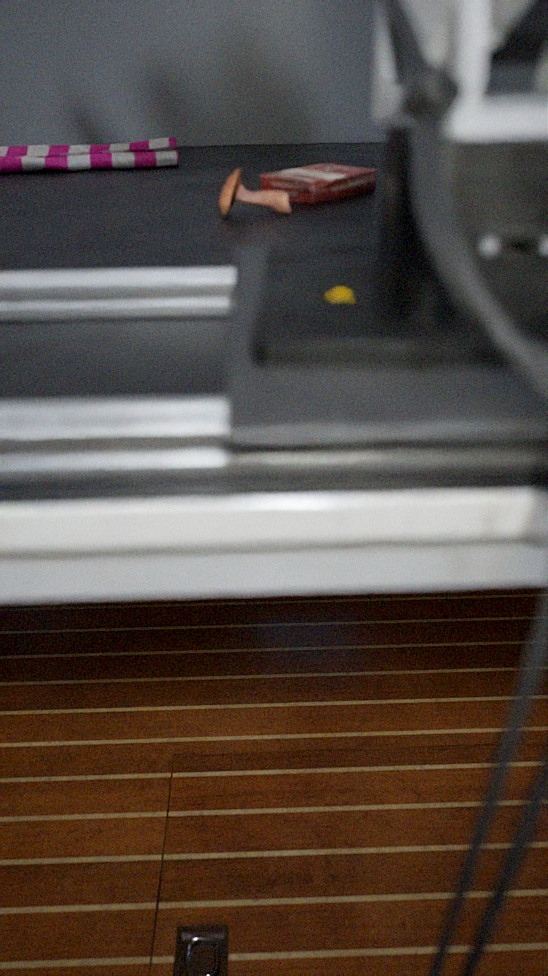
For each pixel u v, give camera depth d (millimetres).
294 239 471
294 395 205
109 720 972
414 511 209
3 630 1124
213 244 462
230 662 1061
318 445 189
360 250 312
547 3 200
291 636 1105
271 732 952
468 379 214
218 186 646
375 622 1130
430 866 796
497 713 975
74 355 300
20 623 1137
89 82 853
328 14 821
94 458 210
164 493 208
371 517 210
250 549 229
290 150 853
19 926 746
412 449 212
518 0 197
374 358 219
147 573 233
